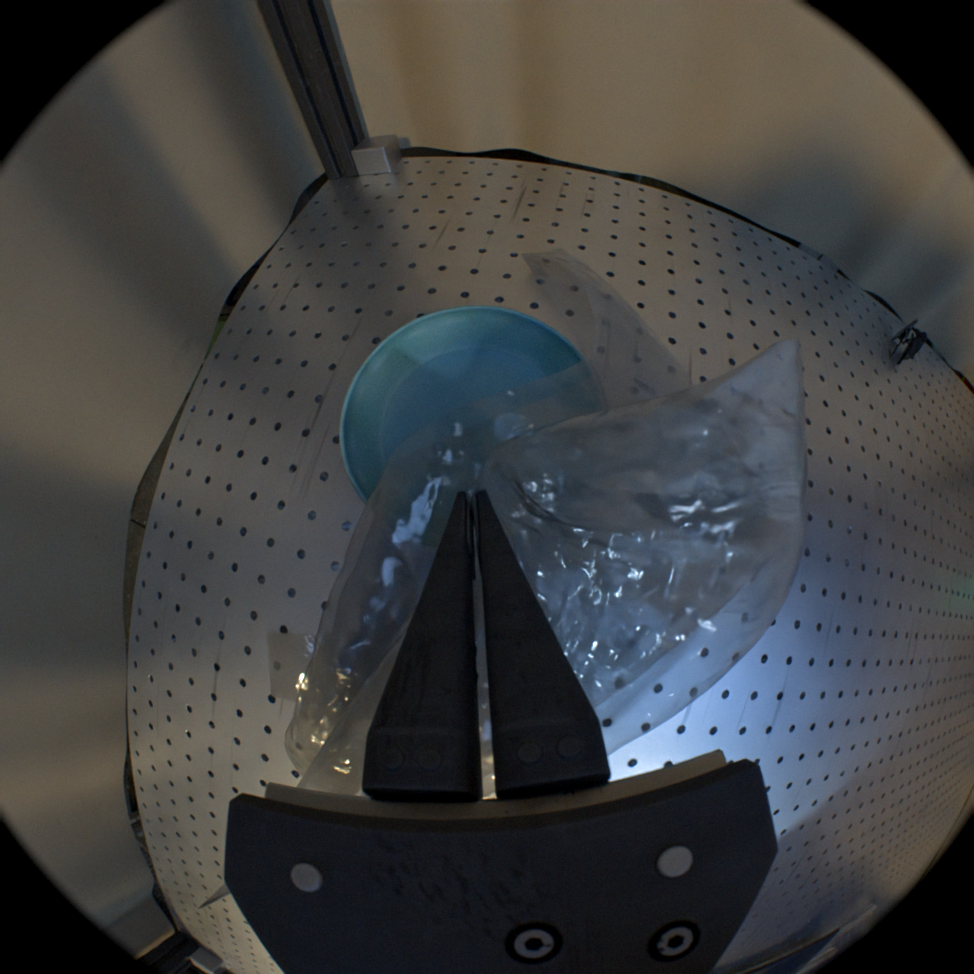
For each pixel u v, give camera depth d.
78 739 0.126
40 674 0.105
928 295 0.175
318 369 0.244
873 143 0.088
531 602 0.090
